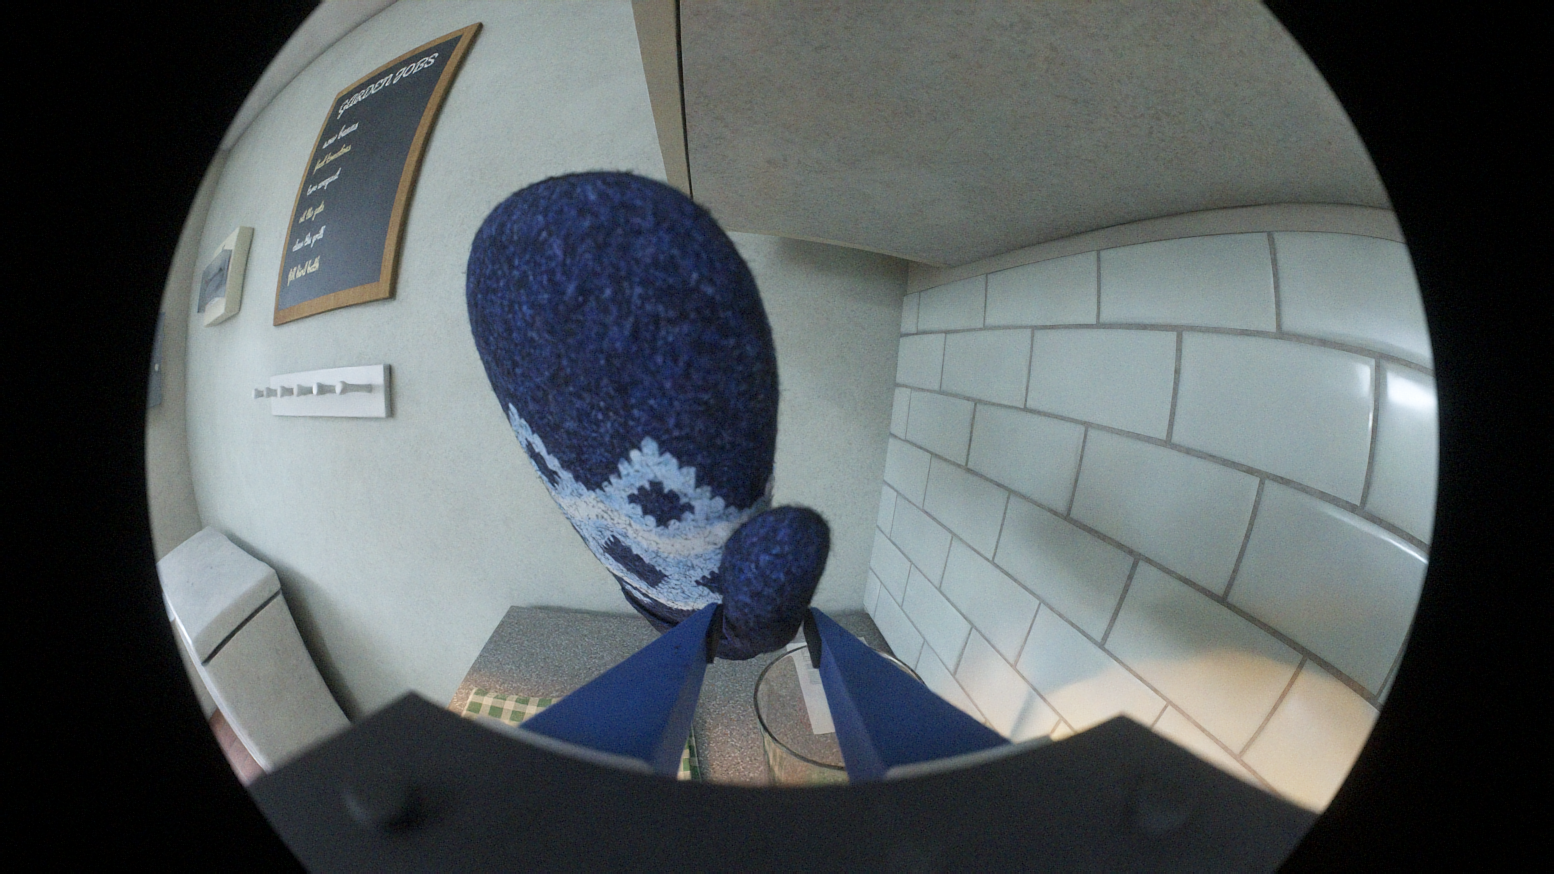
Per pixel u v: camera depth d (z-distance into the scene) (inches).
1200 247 5.25
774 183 10.47
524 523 20.73
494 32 11.67
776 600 3.61
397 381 16.91
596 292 2.52
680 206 2.37
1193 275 5.68
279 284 10.36
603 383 3.05
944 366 17.97
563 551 21.59
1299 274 2.56
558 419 3.58
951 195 9.65
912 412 21.06
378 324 15.66
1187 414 6.38
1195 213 5.24
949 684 15.26
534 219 2.32
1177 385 6.70
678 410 3.14
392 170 12.54
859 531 25.09
